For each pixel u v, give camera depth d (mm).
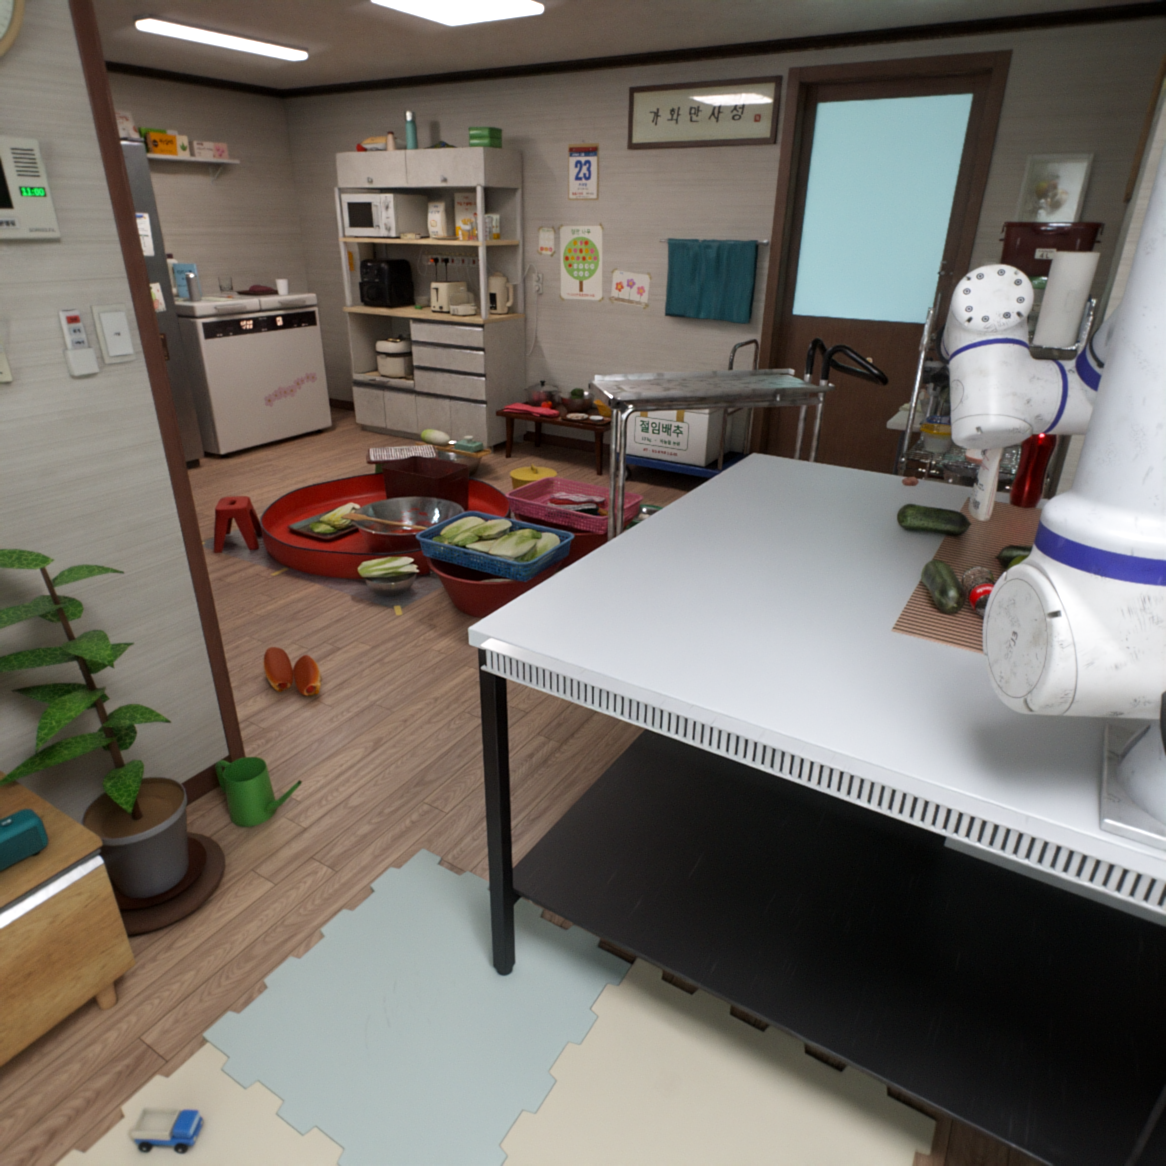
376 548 3573
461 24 3640
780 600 1409
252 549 3716
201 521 4063
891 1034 1289
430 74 4921
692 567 1538
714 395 2588
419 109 5111
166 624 1935
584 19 3524
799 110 3996
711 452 4492
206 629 2025
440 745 2360
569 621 1327
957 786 949
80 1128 1362
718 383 2789
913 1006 1335
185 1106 1388
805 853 1656
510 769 2261
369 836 2011
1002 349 1065
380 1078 1436
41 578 1663
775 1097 1412
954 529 1683
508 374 5218
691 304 4545
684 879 1587
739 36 3817
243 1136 1344
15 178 1440
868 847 1674
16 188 1444
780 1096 1414
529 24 3626
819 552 1615
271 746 2347
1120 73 3309
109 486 1740
